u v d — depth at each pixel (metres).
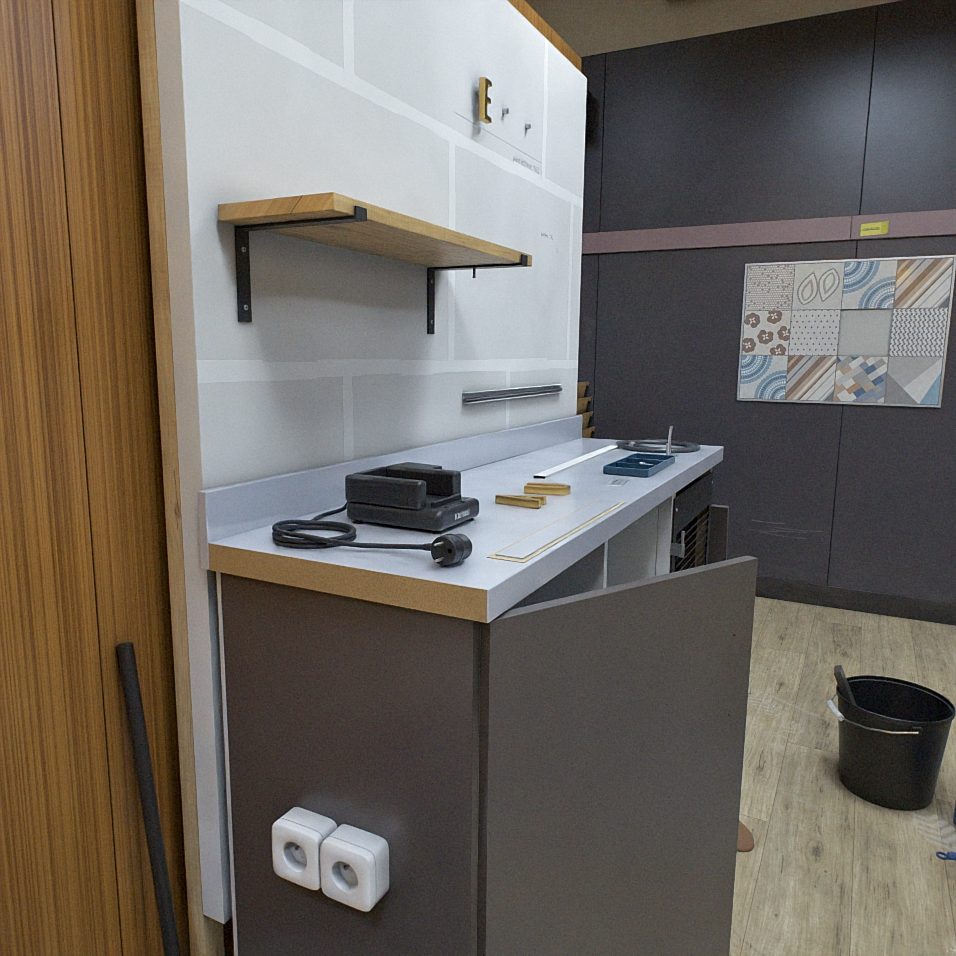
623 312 3.799
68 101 0.938
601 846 1.026
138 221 1.040
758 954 1.482
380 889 0.965
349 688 0.969
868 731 1.953
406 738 0.938
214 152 1.010
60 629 0.987
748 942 1.512
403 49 1.375
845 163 3.267
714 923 1.210
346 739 0.983
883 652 3.001
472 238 1.246
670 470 1.716
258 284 1.102
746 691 1.172
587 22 3.683
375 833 0.983
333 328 1.263
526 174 1.886
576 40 3.720
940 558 3.309
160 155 0.992
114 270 1.014
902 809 1.954
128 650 1.057
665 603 1.032
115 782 1.082
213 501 1.037
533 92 1.883
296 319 1.180
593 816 1.008
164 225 1.006
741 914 1.587
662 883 1.116
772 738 2.318
